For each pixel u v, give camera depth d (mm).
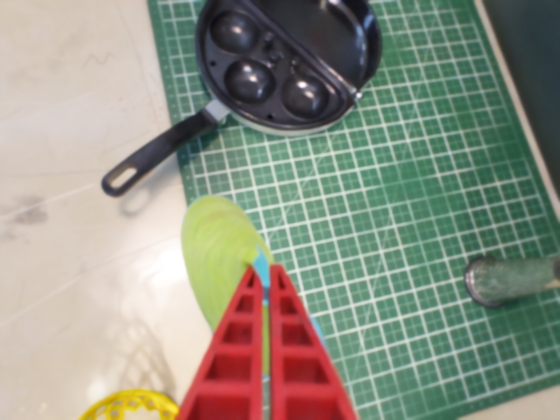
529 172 550
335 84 495
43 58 485
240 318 118
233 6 508
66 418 401
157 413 415
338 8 560
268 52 500
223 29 515
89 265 438
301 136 510
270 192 486
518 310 500
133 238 452
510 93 580
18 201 442
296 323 118
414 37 573
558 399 484
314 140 511
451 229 511
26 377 404
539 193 544
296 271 468
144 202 463
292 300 128
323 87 504
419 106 547
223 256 173
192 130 435
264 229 474
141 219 458
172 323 437
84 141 469
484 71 578
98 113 479
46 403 402
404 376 459
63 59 489
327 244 482
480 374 473
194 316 442
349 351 456
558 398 484
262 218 477
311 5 554
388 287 481
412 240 500
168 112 490
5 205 439
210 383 97
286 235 476
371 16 531
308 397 96
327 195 496
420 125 540
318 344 111
